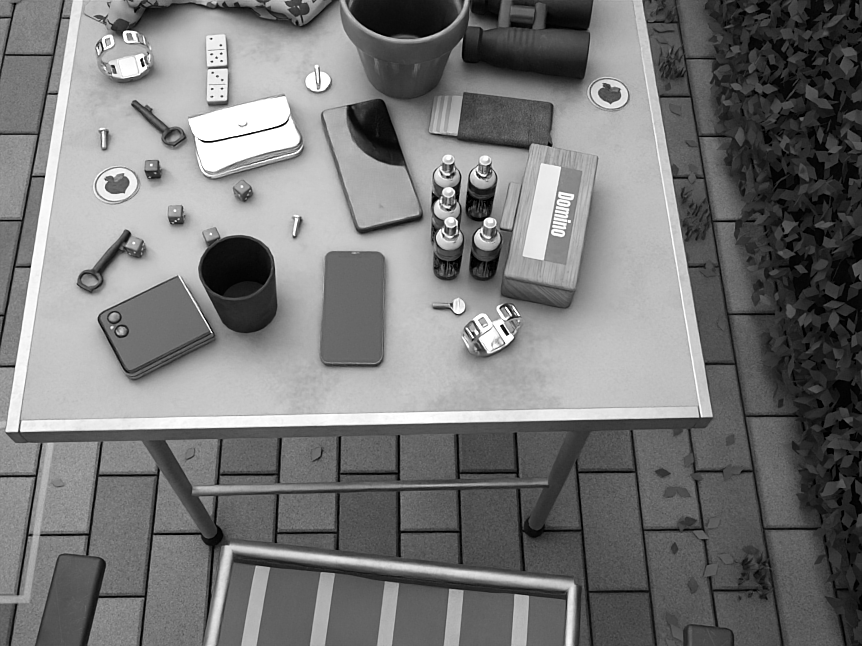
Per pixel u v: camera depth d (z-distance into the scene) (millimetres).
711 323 1866
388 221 1113
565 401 1035
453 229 1015
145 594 1630
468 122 1173
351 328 1056
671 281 1100
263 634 1158
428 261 1103
